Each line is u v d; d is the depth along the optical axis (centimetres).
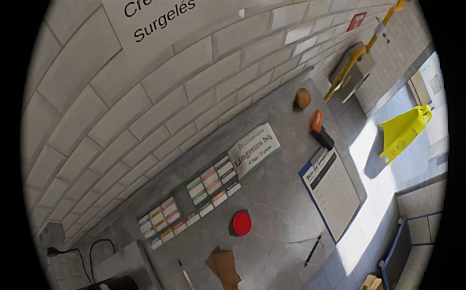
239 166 63.8
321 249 58.1
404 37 78.6
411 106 198.0
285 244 58.8
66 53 11.5
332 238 58.8
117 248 53.9
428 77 129.4
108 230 55.4
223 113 57.5
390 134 146.5
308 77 76.9
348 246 135.3
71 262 50.4
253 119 70.8
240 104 60.3
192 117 47.3
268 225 60.6
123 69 21.9
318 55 68.9
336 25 54.4
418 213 104.4
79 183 29.2
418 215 104.4
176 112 40.8
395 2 70.9
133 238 56.0
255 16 31.7
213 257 54.4
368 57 87.1
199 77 36.9
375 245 133.3
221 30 30.0
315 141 69.7
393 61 104.6
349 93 99.9
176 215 54.9
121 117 28.6
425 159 168.3
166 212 53.8
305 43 53.1
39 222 20.2
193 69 33.7
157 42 23.0
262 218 61.2
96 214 45.8
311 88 76.6
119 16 15.1
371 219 142.1
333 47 72.2
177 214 55.0
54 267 34.9
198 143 62.5
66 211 30.0
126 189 50.3
